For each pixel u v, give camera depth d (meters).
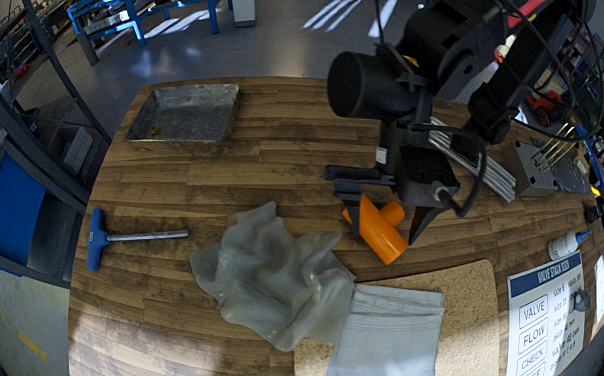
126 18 1.807
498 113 0.253
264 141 0.397
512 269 0.299
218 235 0.321
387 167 0.244
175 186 0.352
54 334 0.750
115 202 0.333
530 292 0.272
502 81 0.232
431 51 0.160
